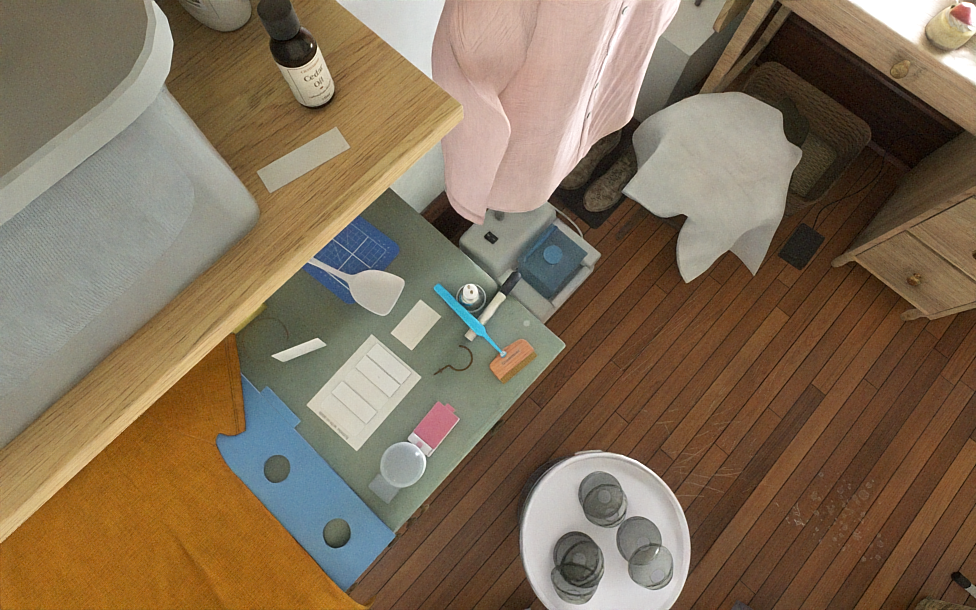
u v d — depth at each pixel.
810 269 1.723
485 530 1.511
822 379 1.631
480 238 1.522
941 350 1.658
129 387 0.379
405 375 0.820
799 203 1.657
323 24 0.461
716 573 1.487
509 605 1.462
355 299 0.834
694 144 1.305
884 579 1.487
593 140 0.958
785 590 1.478
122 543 0.740
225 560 0.742
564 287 1.544
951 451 1.579
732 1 1.250
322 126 0.435
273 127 0.434
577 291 1.697
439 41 0.535
